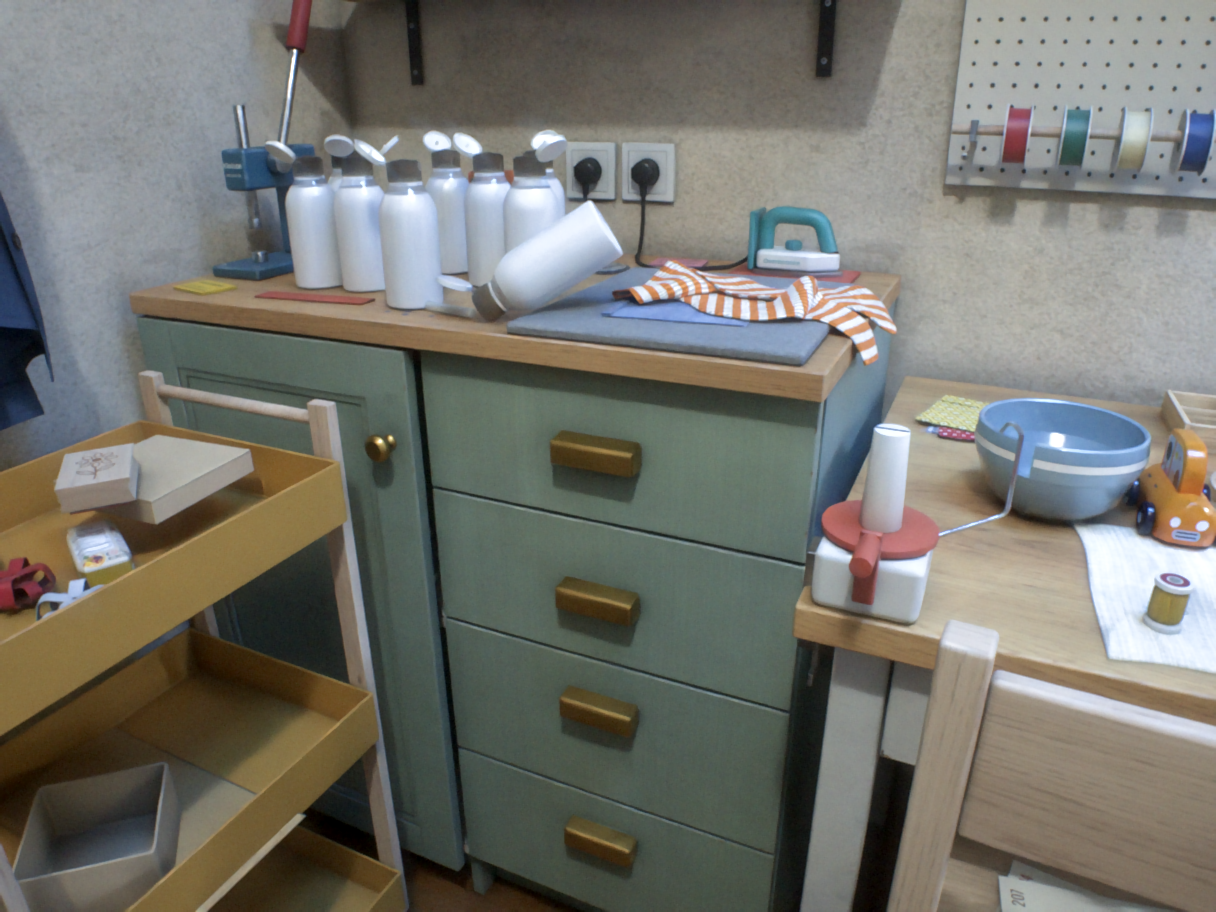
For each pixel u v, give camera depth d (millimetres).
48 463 919
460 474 977
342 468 913
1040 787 473
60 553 843
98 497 760
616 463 850
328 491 883
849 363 839
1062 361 1111
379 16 1365
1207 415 958
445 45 1333
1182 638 596
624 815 1061
